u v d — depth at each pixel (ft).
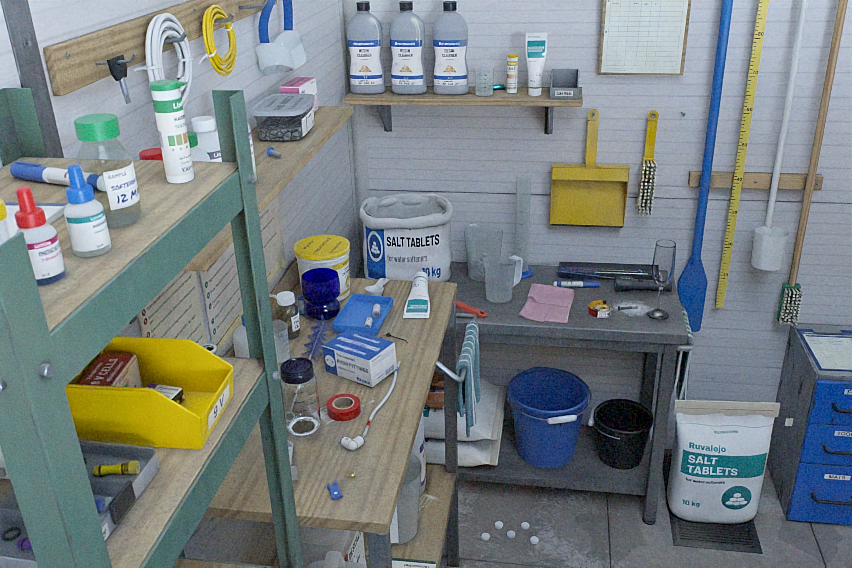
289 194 6.411
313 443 4.710
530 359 9.030
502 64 7.671
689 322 8.289
